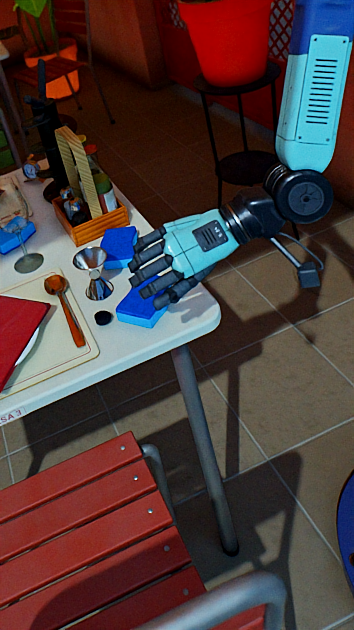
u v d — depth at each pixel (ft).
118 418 5.185
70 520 3.048
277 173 2.330
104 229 3.724
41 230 4.036
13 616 2.712
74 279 3.418
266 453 4.499
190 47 10.775
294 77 2.197
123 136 10.743
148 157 9.670
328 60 2.122
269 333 5.559
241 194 2.393
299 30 2.179
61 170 4.190
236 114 10.183
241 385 5.123
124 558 2.801
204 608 1.472
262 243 6.800
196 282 2.371
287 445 4.508
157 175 9.022
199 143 9.590
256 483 4.314
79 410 5.390
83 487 3.195
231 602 1.472
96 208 3.672
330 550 3.785
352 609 3.476
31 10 11.787
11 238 3.892
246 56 5.665
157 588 2.644
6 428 5.447
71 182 4.054
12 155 6.234
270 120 8.880
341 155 6.691
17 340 2.938
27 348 2.883
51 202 4.332
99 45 15.196
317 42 2.115
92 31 15.374
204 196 8.084
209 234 2.351
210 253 2.330
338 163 6.804
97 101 12.875
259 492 4.249
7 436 5.361
